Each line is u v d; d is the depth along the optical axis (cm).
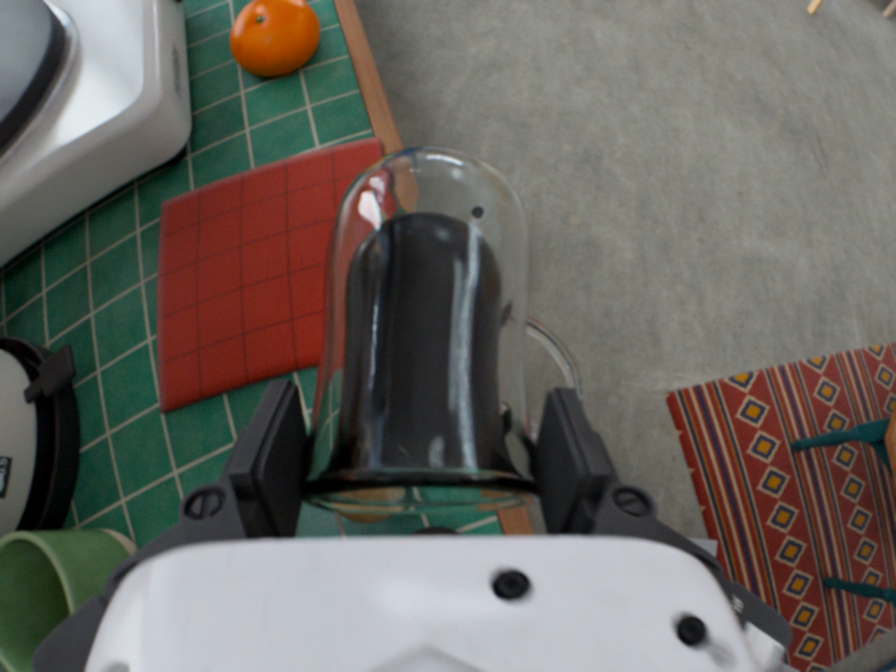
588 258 113.2
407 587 5.8
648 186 113.4
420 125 102.6
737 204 117.4
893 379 129.3
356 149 22.7
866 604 133.9
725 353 120.5
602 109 109.0
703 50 110.5
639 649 5.9
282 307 23.3
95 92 14.2
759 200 118.2
